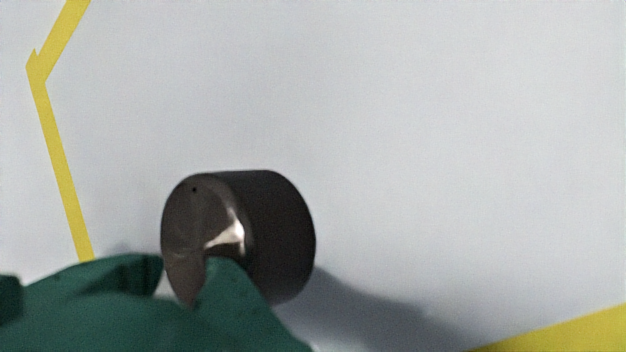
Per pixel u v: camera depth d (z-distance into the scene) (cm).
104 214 24.7
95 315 5.5
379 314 14.3
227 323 8.4
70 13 25.9
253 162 17.3
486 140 11.9
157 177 21.4
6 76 32.5
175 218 15.7
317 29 15.1
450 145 12.5
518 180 11.5
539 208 11.2
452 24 12.3
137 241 22.8
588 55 10.4
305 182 15.8
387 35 13.5
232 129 18.0
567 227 10.9
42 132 29.2
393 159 13.6
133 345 5.2
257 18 16.8
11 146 32.7
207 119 18.9
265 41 16.6
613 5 10.0
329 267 15.4
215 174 14.9
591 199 10.5
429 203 13.0
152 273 12.8
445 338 12.9
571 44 10.6
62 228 28.1
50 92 28.1
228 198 14.0
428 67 12.8
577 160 10.6
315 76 15.3
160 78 20.8
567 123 10.7
